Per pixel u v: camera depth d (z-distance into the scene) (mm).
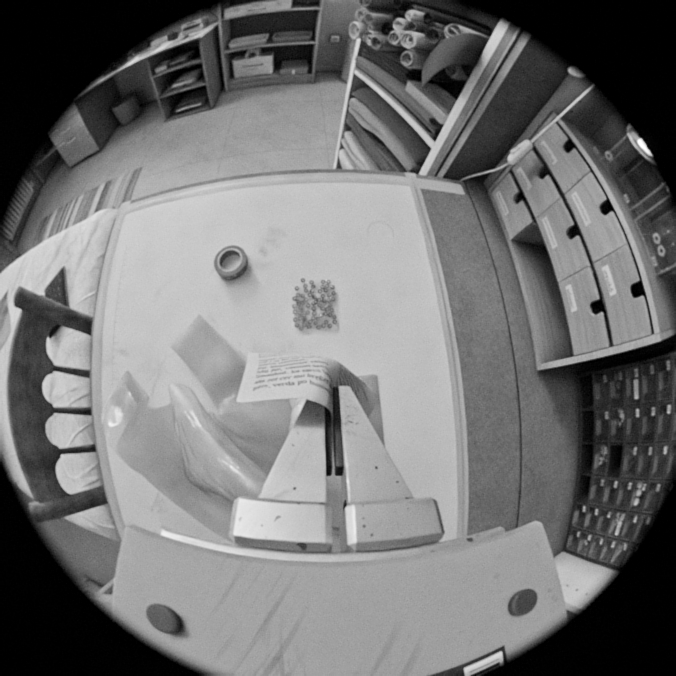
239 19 778
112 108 1017
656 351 262
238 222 361
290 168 1276
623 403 271
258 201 371
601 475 289
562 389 379
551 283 407
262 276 350
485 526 321
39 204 1034
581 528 296
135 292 323
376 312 358
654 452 172
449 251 394
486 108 260
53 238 567
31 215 1004
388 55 350
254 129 1320
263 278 349
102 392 290
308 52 1317
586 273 258
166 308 326
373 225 384
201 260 344
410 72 351
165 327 321
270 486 58
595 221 219
